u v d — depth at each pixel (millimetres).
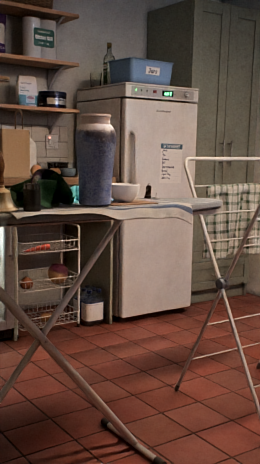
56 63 3497
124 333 3379
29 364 2873
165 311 3862
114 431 2178
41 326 3488
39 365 2860
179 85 3861
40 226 3832
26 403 2438
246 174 4163
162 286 3680
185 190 3685
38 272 3868
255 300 4203
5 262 3111
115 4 3942
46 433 2186
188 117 3622
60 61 3510
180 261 3739
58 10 3715
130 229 3480
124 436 2111
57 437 2157
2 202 1557
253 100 4097
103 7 3894
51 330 3413
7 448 2079
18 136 3065
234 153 4072
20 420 2287
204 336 3356
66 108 3831
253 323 3634
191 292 4063
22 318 1752
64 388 2592
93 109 3640
